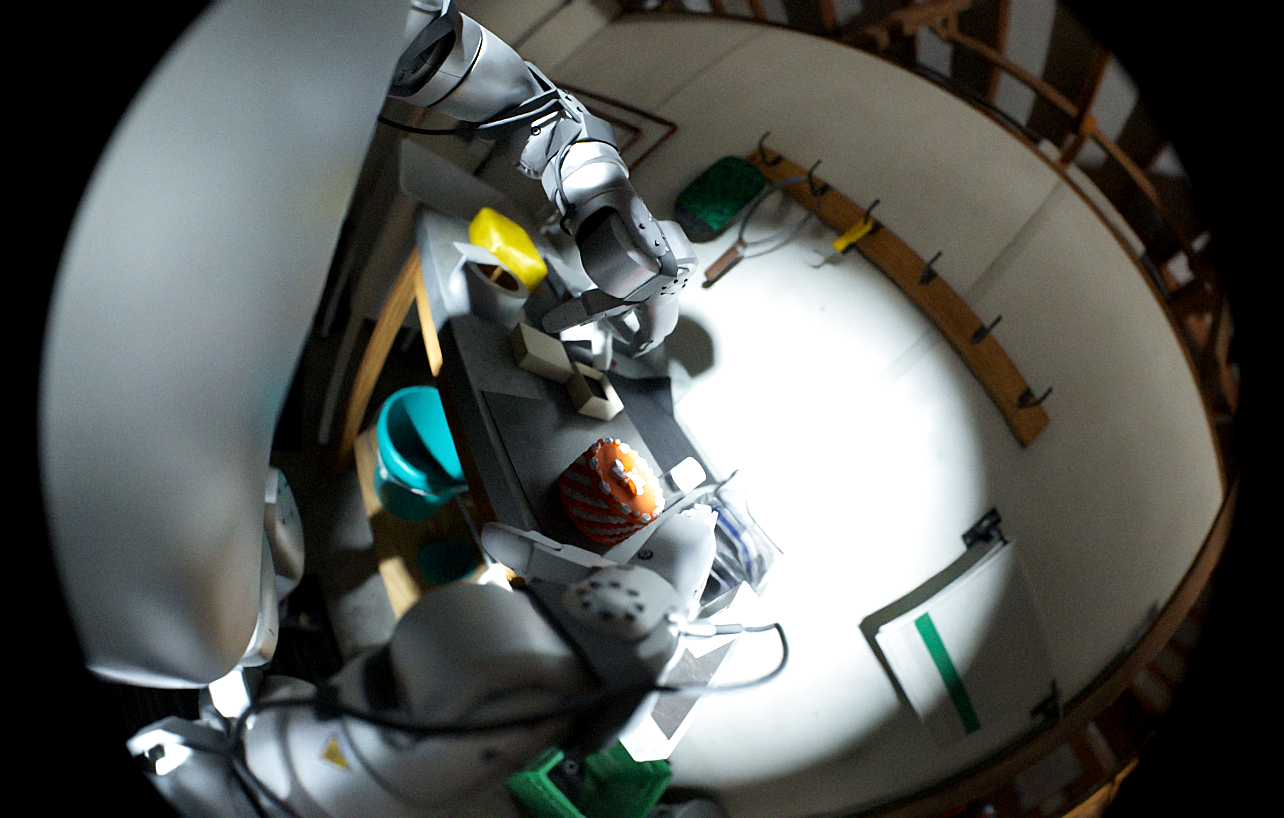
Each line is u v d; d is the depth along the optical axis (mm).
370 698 65
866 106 575
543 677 75
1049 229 343
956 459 512
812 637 633
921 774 393
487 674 65
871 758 486
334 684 54
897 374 586
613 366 701
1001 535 388
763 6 1233
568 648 88
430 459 943
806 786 551
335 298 959
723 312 798
